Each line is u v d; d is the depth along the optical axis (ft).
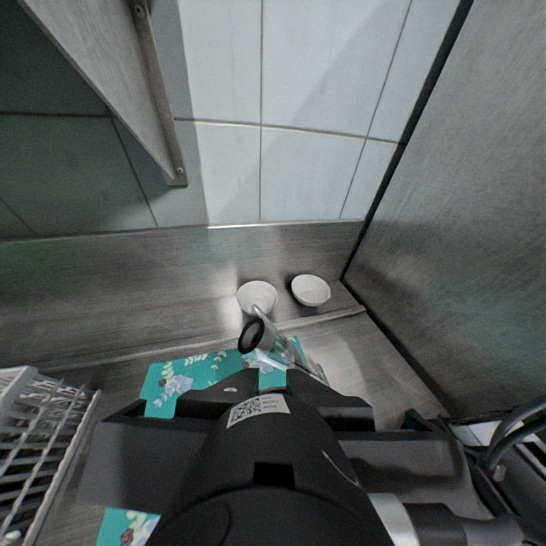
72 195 0.693
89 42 0.271
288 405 0.165
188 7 0.454
